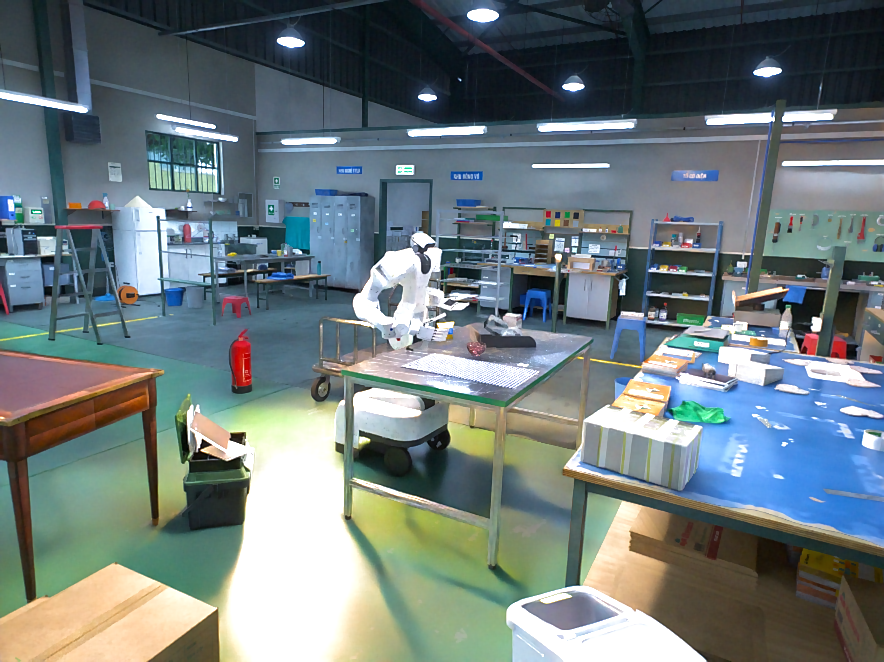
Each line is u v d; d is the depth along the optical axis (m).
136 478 3.199
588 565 2.551
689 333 3.499
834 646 1.879
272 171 11.758
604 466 1.770
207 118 10.733
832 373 3.029
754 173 7.700
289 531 2.727
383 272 3.150
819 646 1.875
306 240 11.460
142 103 9.599
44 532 2.654
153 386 2.617
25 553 2.112
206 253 10.437
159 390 4.720
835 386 2.817
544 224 9.137
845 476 1.793
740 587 2.158
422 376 2.633
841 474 1.806
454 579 2.415
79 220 8.940
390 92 15.979
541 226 9.185
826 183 7.362
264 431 3.935
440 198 10.016
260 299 8.719
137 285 9.299
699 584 2.164
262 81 11.775
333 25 13.620
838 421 2.304
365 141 10.574
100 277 9.335
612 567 2.246
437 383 2.532
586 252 8.902
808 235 7.505
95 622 1.242
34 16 8.082
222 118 11.026
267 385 4.959
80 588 1.350
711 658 1.801
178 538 2.639
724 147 7.837
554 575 2.469
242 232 11.794
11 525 2.703
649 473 1.688
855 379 2.913
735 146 7.774
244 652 1.981
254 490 3.109
